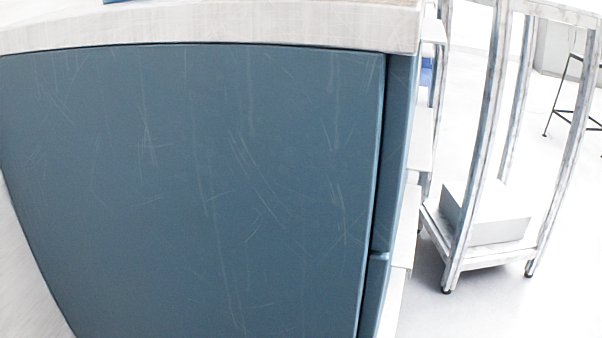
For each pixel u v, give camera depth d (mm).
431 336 1103
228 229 322
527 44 1229
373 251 335
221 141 285
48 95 321
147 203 339
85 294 471
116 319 471
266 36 239
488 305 1198
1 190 422
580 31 3849
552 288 1233
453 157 2181
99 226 381
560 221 1605
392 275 873
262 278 338
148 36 262
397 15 212
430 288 1290
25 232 460
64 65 298
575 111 1011
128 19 260
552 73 4248
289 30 234
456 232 1161
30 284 480
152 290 402
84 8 341
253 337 385
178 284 380
